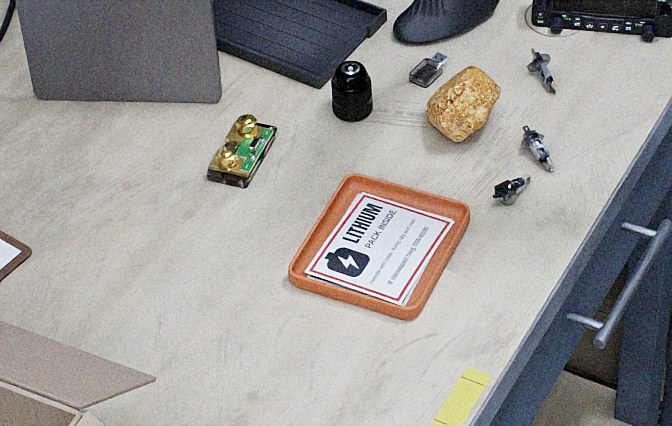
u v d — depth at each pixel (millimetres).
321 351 1439
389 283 1479
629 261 2004
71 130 1652
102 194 1586
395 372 1419
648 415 2150
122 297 1493
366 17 1750
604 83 1667
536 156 1585
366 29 1736
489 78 1592
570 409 2197
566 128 1623
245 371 1427
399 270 1490
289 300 1482
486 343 1437
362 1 1752
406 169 1592
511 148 1607
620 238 1684
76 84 1668
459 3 1715
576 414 2190
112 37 1627
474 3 1721
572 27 1725
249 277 1503
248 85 1688
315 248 1519
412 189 1550
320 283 1472
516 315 1458
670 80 1666
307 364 1429
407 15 1720
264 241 1534
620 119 1629
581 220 1535
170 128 1648
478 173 1584
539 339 1475
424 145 1615
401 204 1552
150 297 1491
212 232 1545
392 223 1533
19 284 1509
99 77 1660
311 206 1563
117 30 1622
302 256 1507
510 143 1612
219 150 1587
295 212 1558
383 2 1773
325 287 1472
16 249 1534
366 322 1460
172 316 1474
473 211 1549
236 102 1670
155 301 1488
